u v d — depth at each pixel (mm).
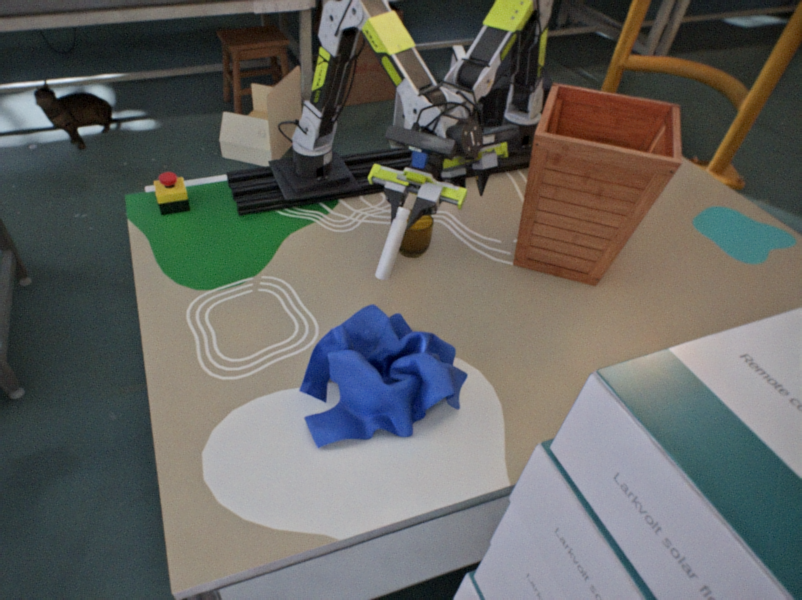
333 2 1023
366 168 1424
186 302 1098
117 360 1910
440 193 1007
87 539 1474
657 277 1184
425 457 865
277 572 1201
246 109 3291
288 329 1052
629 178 962
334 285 1143
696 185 1451
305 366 989
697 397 299
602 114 1117
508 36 1095
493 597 523
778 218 2611
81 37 4050
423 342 940
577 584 368
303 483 829
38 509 1529
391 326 959
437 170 1026
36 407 1766
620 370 311
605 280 1174
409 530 1274
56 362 1898
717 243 1275
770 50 4197
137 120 3160
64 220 2472
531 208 1079
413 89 988
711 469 268
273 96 2626
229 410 919
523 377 982
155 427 892
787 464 271
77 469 1617
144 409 1770
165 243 1228
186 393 941
